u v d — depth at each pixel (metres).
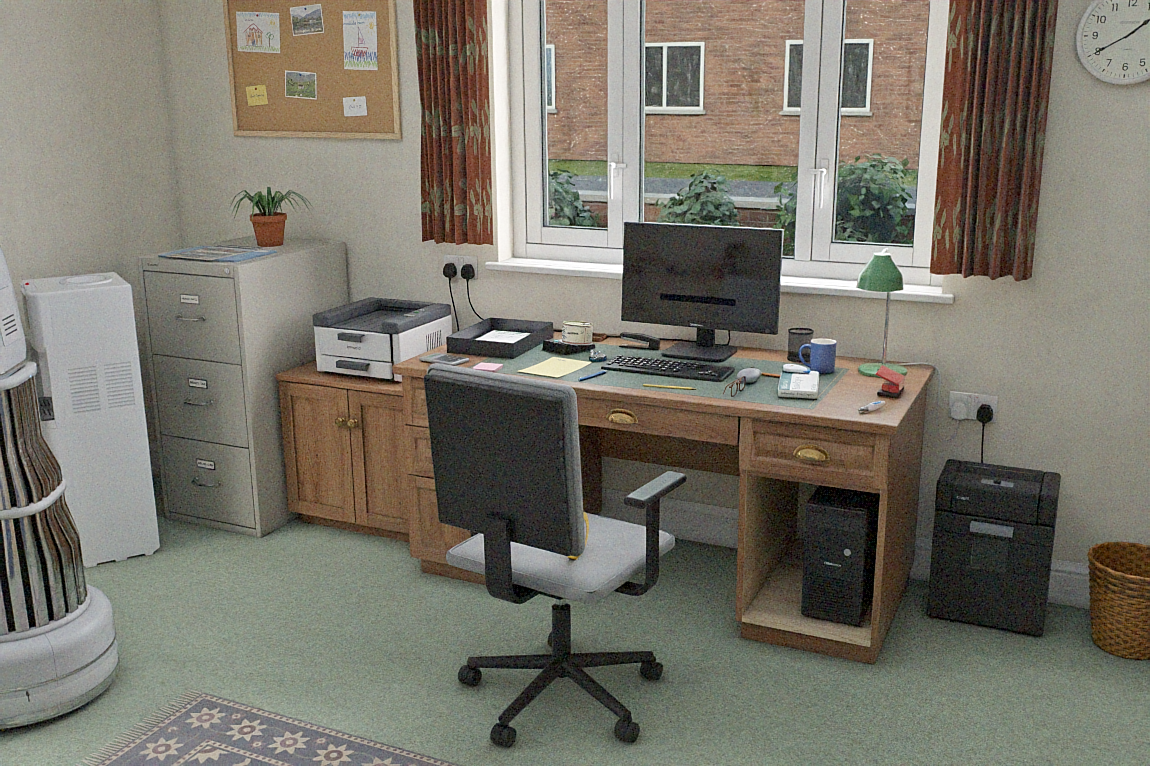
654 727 2.969
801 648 3.357
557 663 3.060
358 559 4.007
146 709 3.072
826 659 3.305
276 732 2.949
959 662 3.282
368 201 4.413
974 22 3.265
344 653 3.360
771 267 3.579
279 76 4.438
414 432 3.709
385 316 4.238
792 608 3.423
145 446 3.966
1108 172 3.297
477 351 3.771
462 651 3.366
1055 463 3.555
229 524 4.252
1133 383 3.404
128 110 4.533
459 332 3.888
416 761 2.821
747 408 3.174
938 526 3.457
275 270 4.117
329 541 4.163
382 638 3.447
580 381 3.451
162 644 3.421
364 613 3.607
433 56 4.024
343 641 3.431
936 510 3.454
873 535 3.346
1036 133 3.266
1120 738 2.905
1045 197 3.385
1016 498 3.338
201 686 3.185
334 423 4.099
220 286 3.991
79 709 3.074
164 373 4.208
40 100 4.160
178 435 4.253
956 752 2.851
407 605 3.659
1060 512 3.583
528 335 3.821
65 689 2.998
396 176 4.332
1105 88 3.249
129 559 4.022
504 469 2.690
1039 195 3.339
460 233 4.145
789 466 3.183
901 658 3.307
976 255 3.399
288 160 4.528
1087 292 3.398
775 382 3.424
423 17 3.992
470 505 2.790
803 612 3.354
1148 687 3.143
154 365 4.220
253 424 4.094
